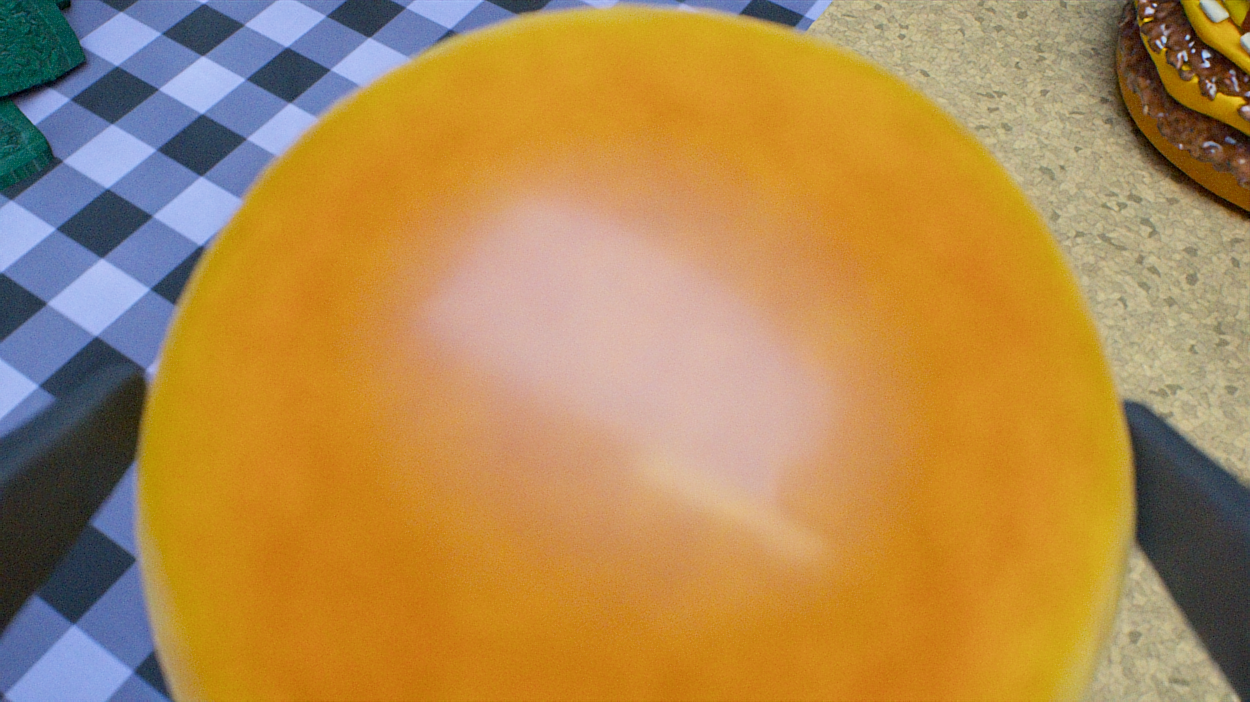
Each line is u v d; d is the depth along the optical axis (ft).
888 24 0.998
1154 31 0.858
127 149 0.893
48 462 0.290
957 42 0.987
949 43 0.986
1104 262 0.844
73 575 0.684
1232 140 0.829
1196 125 0.845
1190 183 0.895
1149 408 0.330
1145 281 0.834
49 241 0.835
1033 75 0.965
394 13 1.000
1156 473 0.304
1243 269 0.844
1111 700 0.649
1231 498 0.276
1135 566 0.699
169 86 0.936
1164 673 0.660
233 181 0.876
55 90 0.929
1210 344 0.802
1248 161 0.826
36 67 0.903
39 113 0.913
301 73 0.951
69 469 0.301
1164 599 0.687
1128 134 0.926
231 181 0.876
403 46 0.975
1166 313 0.817
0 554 0.269
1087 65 0.975
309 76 0.949
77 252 0.830
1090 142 0.919
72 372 0.769
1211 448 0.751
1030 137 0.920
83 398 0.318
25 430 0.296
